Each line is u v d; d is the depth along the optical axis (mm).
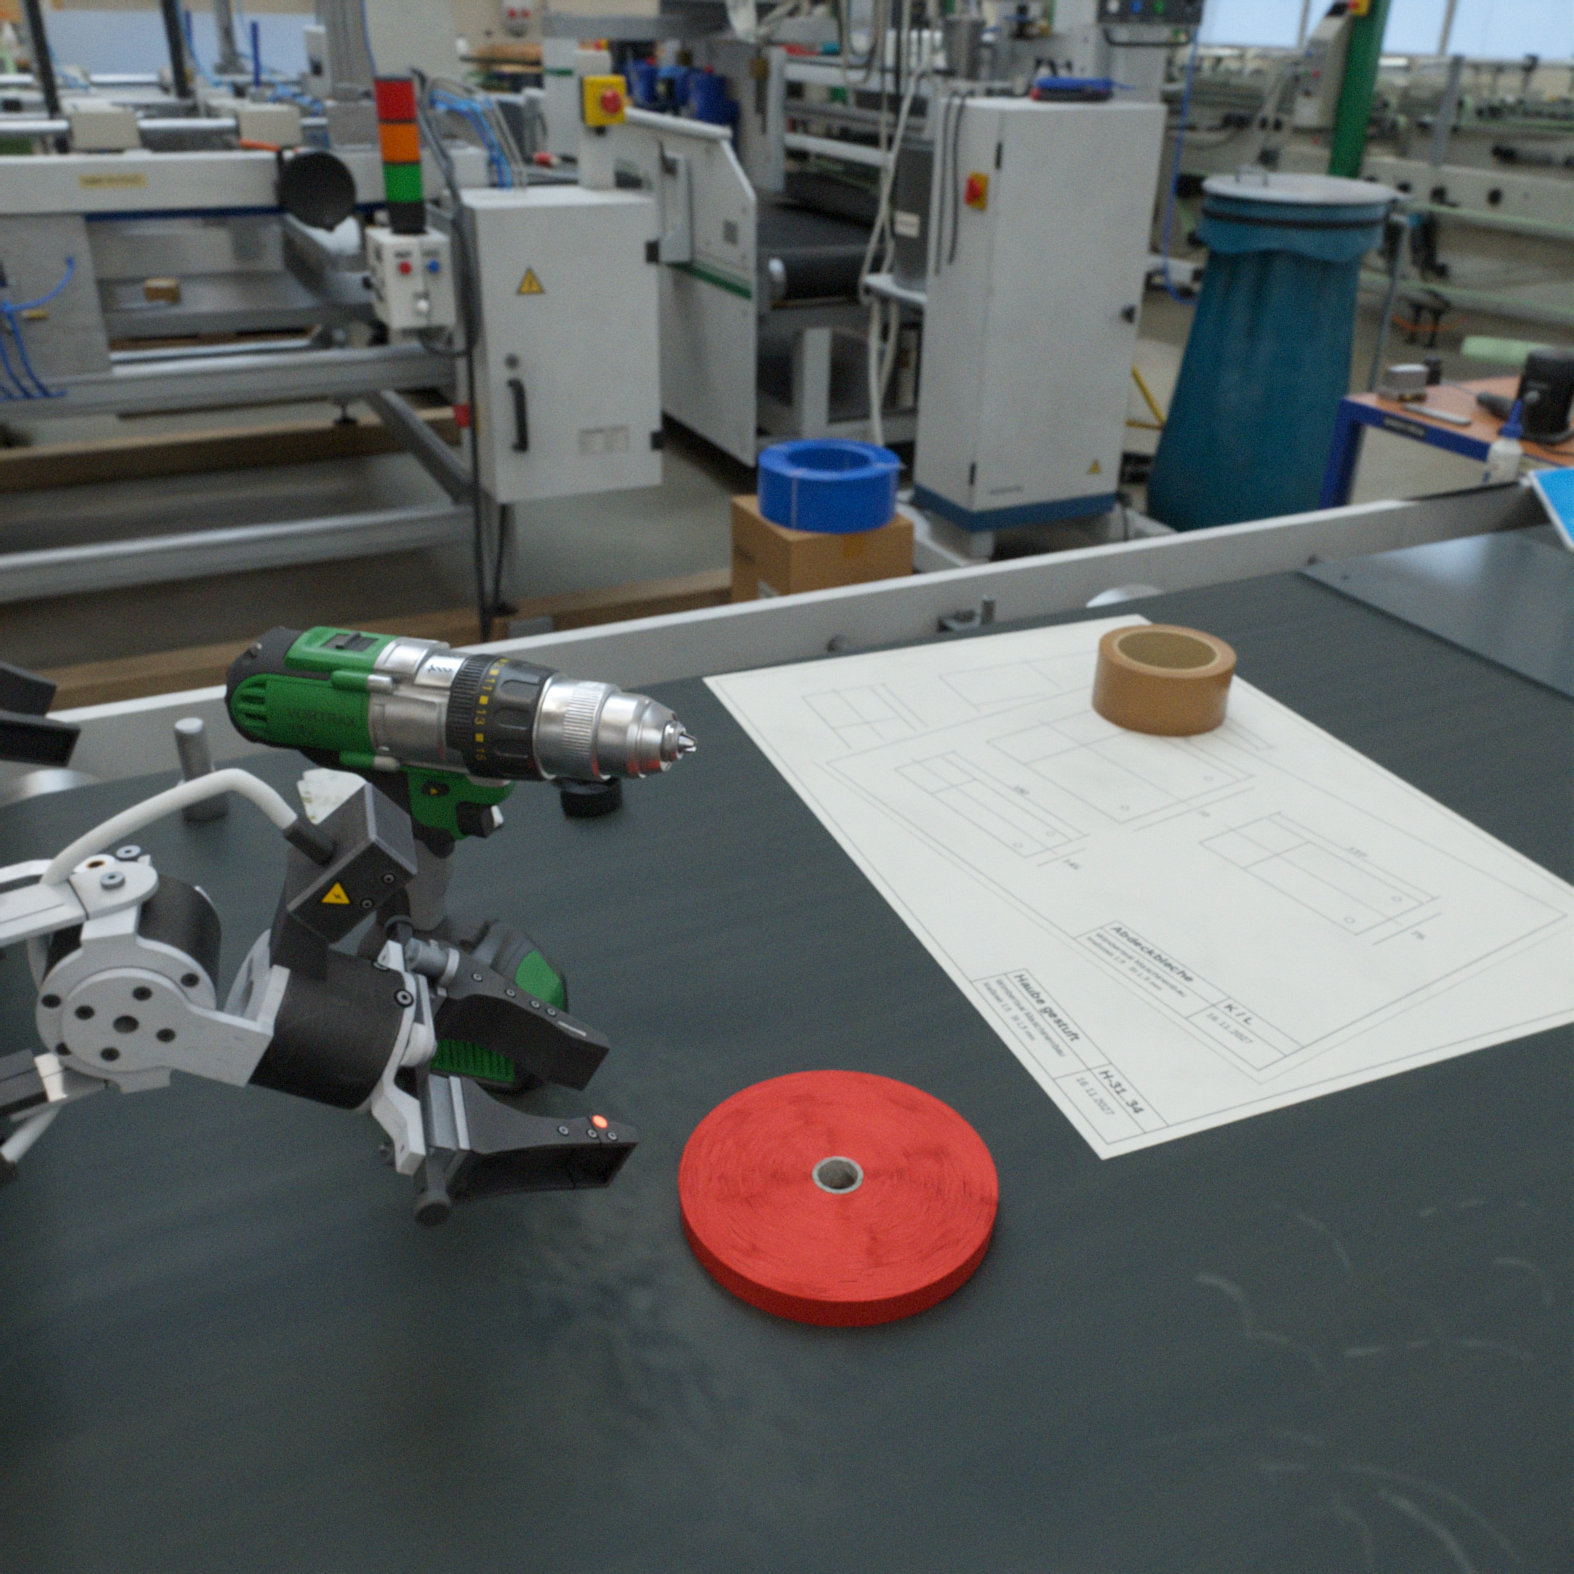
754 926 869
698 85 4882
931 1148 680
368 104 2730
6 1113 496
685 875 917
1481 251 6170
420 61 3344
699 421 4475
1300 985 826
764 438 4271
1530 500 1725
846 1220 639
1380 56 6418
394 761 658
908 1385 584
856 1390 581
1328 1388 586
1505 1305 626
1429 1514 538
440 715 642
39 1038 766
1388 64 7260
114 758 1117
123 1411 565
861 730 1102
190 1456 549
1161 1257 646
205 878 903
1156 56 3286
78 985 481
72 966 479
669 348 4580
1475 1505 542
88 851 490
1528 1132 723
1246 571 1568
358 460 4645
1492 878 932
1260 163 7090
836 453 3167
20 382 2643
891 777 1036
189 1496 534
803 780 1030
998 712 1134
